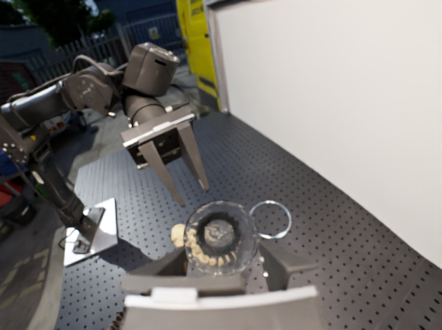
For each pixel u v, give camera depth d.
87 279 0.414
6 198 1.702
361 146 0.412
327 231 0.441
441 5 0.191
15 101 0.230
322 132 0.516
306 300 0.073
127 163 0.823
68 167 2.300
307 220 0.477
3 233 1.398
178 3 2.145
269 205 0.537
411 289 0.285
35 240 1.360
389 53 0.259
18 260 1.205
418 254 0.329
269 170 0.650
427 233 0.303
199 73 2.031
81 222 0.495
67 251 0.477
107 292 0.387
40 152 0.320
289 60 0.505
